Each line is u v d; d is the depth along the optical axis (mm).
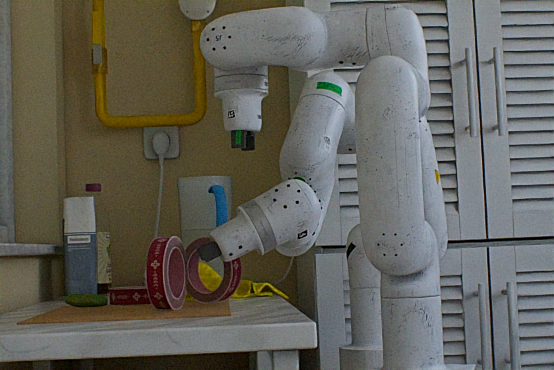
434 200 1500
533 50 1948
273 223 1335
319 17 1282
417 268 1188
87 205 1800
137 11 2211
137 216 2179
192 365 2162
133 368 2155
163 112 2198
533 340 1794
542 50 1840
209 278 1652
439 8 1822
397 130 1152
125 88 2197
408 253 1150
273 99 2214
